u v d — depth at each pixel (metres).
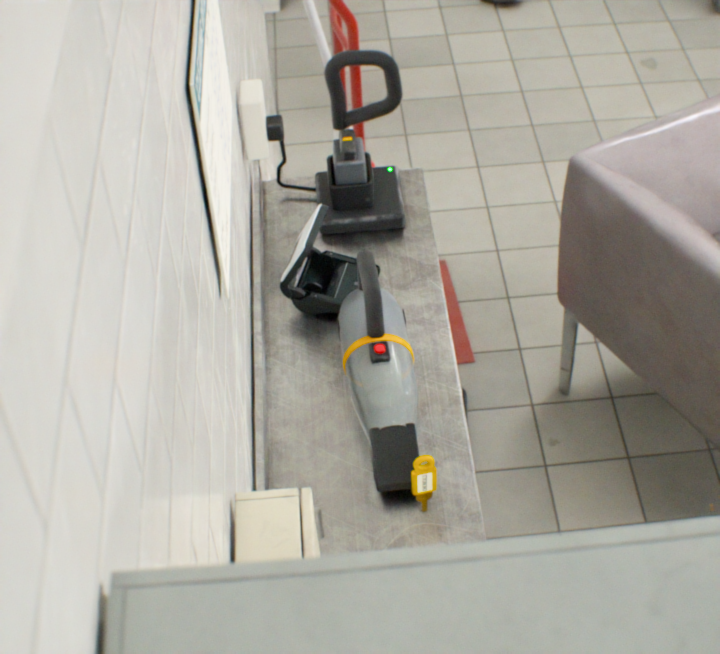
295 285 2.096
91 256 0.753
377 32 4.554
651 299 2.664
